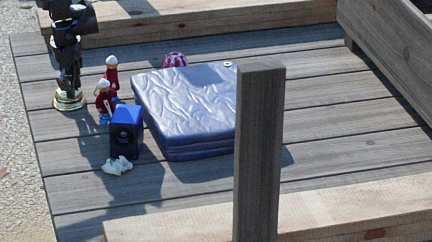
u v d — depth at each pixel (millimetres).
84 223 2242
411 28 2569
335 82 2814
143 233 2080
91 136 2552
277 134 1887
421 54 2533
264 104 1847
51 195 2331
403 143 2548
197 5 3037
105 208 2298
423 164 2467
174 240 2062
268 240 2004
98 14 2973
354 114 2667
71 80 2591
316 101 2722
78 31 2498
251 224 1973
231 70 2714
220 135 2452
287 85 2795
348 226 2126
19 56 2921
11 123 3810
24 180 3489
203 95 2586
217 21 3034
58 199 2318
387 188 2233
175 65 2786
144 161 2459
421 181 2258
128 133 2429
